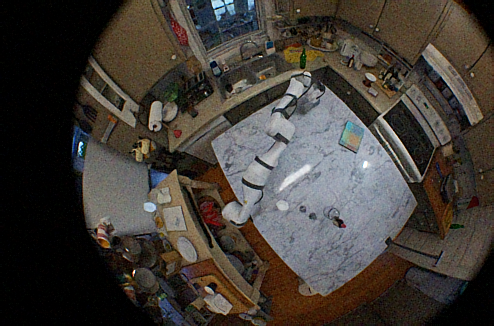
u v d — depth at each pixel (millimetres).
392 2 346
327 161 861
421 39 404
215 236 1122
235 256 974
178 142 841
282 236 685
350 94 1224
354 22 810
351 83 1101
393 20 487
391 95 1047
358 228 697
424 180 724
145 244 238
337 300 927
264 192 783
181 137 858
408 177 861
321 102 1033
